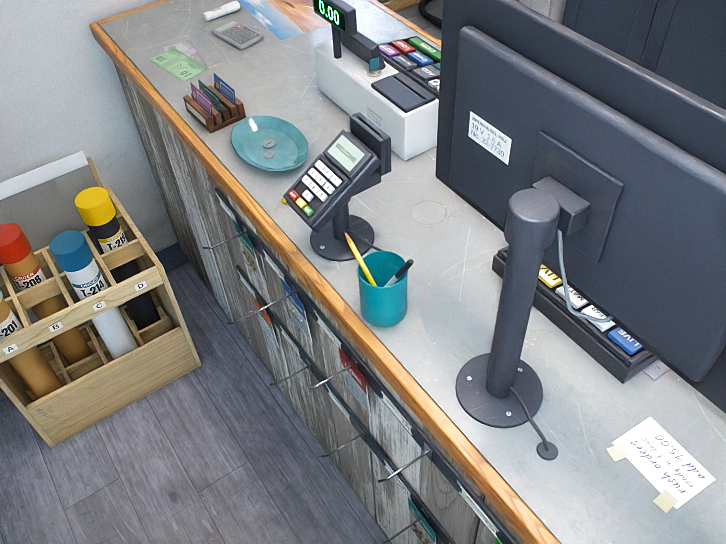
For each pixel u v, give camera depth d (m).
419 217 1.171
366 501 1.626
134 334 2.039
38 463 1.898
